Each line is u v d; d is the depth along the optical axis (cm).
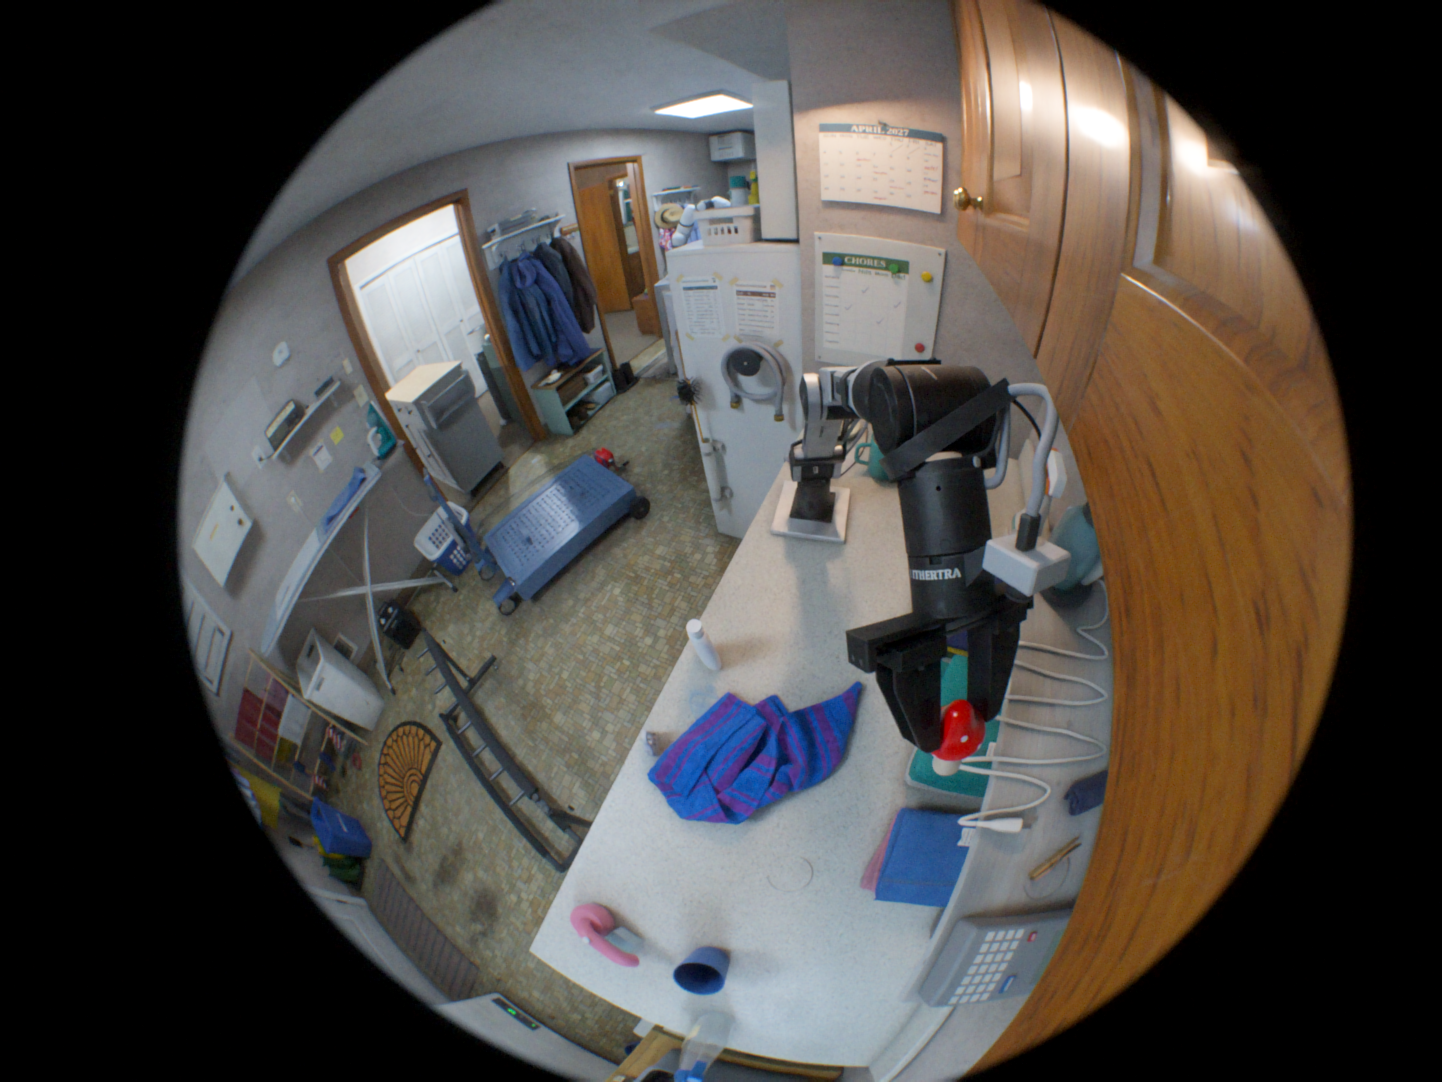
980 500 20.3
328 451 99.4
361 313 160.6
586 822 89.1
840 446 69.3
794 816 46.0
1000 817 25.8
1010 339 75.8
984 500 20.6
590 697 140.4
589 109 116.7
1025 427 90.8
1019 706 33.7
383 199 62.5
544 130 124.9
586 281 221.3
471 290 280.7
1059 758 28.3
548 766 118.4
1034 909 16.3
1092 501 8.8
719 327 111.3
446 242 216.2
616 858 40.4
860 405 28.8
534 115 92.2
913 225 65.5
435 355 272.4
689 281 101.5
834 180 62.8
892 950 27.4
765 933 32.2
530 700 137.6
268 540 62.0
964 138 37.2
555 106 91.9
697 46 45.4
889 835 40.8
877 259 75.3
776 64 66.0
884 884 32.9
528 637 158.6
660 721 57.1
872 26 22.9
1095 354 8.7
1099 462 8.5
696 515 204.1
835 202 67.9
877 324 88.6
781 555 78.2
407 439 153.1
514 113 77.0
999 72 9.0
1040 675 35.6
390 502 150.3
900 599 69.8
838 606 69.9
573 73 60.2
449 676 94.4
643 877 38.5
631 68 74.2
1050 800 25.3
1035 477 14.8
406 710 123.6
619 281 437.5
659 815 46.2
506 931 58.1
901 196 60.4
